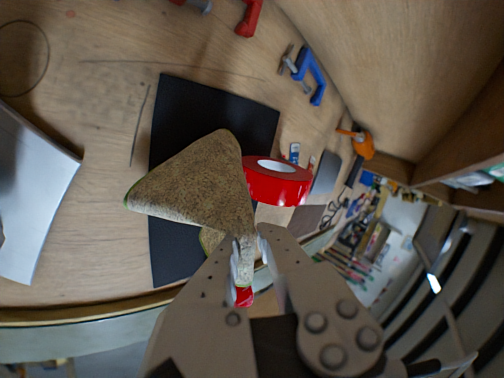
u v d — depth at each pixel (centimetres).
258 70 19.9
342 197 75.7
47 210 9.3
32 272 8.7
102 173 12.9
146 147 15.0
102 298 15.9
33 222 8.5
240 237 9.1
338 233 113.4
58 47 7.0
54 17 5.7
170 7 10.9
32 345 7.6
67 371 57.6
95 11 7.5
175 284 23.8
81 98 9.8
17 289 8.0
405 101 25.0
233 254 8.3
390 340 155.4
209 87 16.5
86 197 12.4
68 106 9.3
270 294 213.9
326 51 23.8
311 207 49.1
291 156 30.7
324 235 69.3
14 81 5.6
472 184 16.8
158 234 18.6
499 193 16.4
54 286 11.3
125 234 16.2
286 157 30.6
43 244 10.1
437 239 92.5
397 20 11.0
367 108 37.5
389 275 286.6
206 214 9.8
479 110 10.1
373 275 313.8
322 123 35.8
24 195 7.7
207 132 18.3
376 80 24.5
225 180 11.8
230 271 7.0
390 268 288.2
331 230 77.5
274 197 16.9
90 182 12.4
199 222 9.7
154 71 12.8
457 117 17.7
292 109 27.0
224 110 18.7
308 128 32.4
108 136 12.3
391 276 282.7
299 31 21.5
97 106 10.9
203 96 16.4
